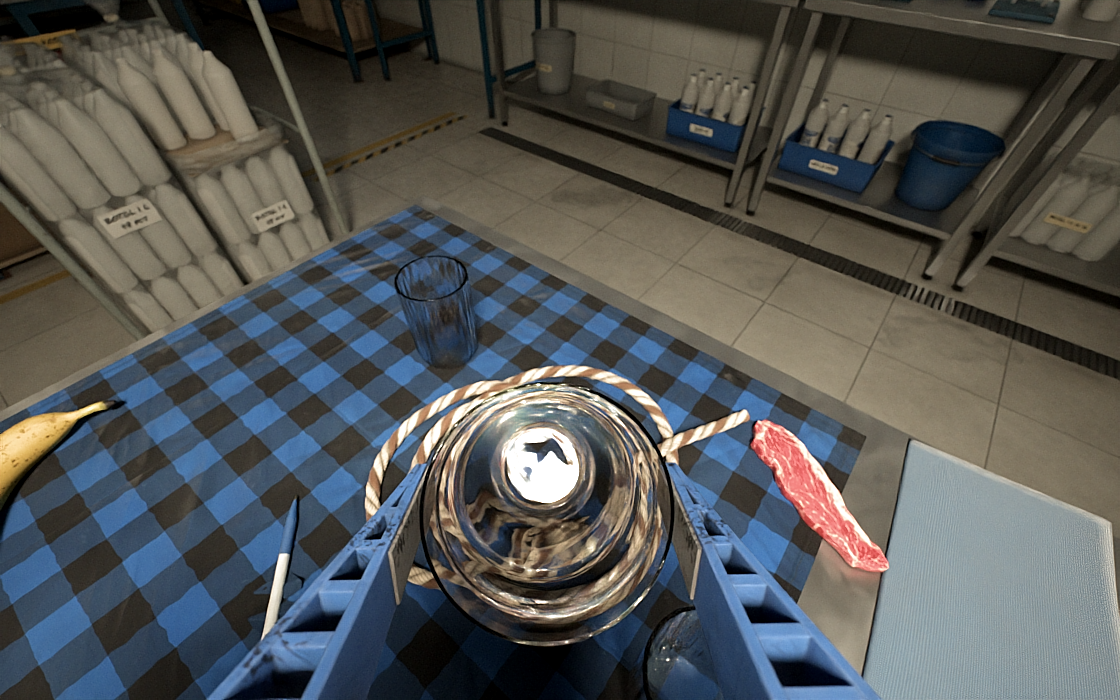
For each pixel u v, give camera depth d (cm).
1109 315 182.1
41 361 161.0
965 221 175.5
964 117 202.3
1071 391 156.9
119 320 139.3
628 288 189.9
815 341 171.1
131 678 30.6
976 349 169.3
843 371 161.7
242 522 37.6
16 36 405.2
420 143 275.5
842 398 153.9
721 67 250.3
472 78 348.2
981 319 179.8
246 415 44.4
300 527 37.3
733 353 50.4
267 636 9.8
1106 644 32.2
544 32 268.4
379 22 373.6
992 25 140.7
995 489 39.8
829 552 36.5
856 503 39.2
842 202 199.8
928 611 33.6
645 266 199.7
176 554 35.9
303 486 39.7
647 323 53.2
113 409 44.7
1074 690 30.5
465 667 31.1
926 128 192.0
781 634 10.1
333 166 255.7
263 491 39.3
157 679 30.6
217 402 45.3
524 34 313.3
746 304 184.2
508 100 320.6
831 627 33.1
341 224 181.2
